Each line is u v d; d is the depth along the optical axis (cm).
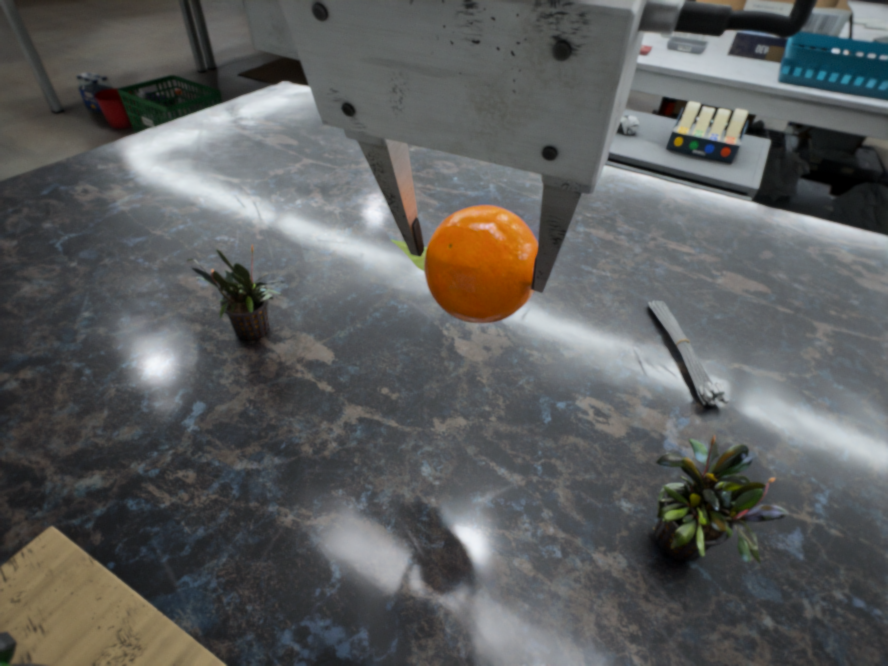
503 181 97.0
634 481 50.1
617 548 45.0
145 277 70.2
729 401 58.4
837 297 74.2
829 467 52.4
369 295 69.6
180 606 40.0
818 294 74.5
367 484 48.5
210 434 51.8
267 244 77.5
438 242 32.1
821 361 64.1
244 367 58.8
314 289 70.0
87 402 54.1
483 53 17.5
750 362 63.3
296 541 44.1
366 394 56.6
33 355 58.7
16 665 33.7
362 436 52.5
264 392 56.2
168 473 48.4
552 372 60.5
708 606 41.8
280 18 194.9
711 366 62.5
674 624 40.7
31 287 67.5
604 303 70.7
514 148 20.4
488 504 47.5
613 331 66.4
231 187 90.2
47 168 91.9
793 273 78.3
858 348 66.2
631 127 131.1
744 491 39.8
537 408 56.3
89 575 40.5
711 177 116.6
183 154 98.9
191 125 109.4
